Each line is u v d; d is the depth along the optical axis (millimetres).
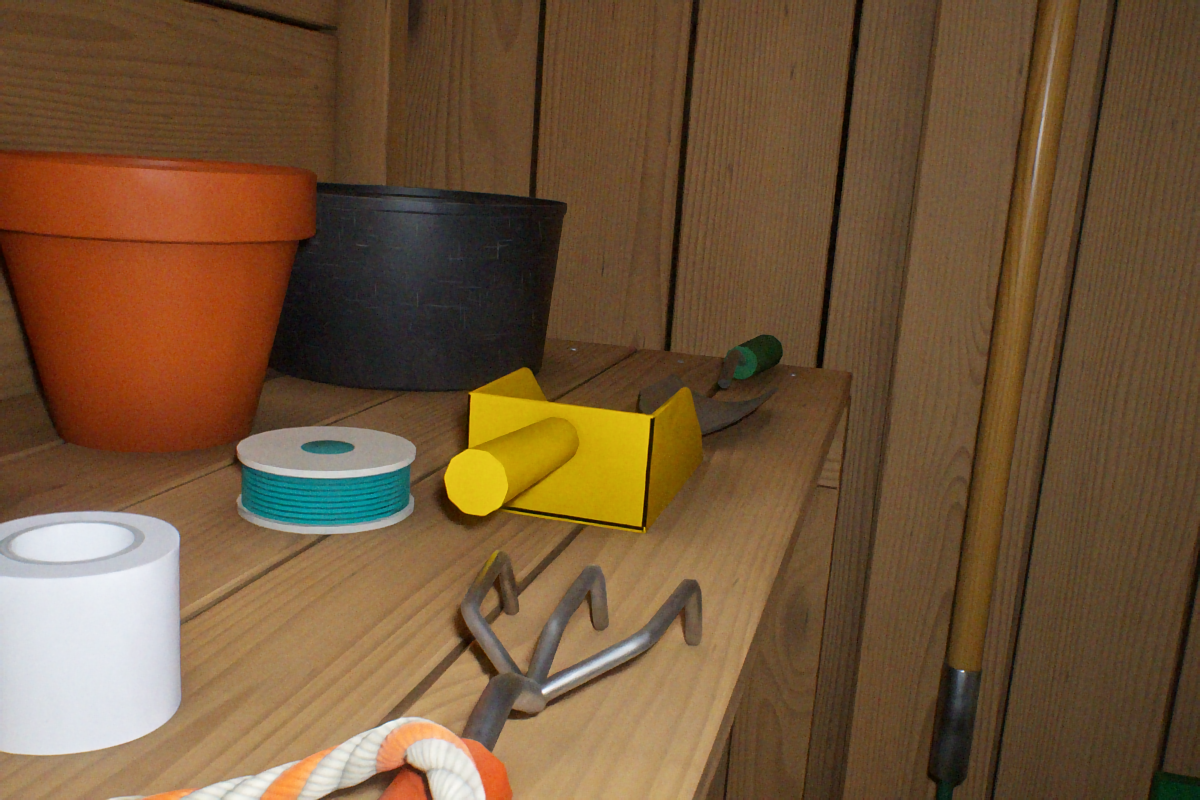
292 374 799
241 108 885
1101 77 956
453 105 1112
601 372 920
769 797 1040
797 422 773
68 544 336
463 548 484
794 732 1021
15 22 659
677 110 1055
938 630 1028
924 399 993
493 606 429
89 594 299
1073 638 998
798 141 1032
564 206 837
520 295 804
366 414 709
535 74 1086
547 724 340
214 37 841
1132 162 915
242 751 314
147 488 534
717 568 482
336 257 754
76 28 706
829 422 780
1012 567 1000
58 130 702
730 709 375
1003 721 1039
